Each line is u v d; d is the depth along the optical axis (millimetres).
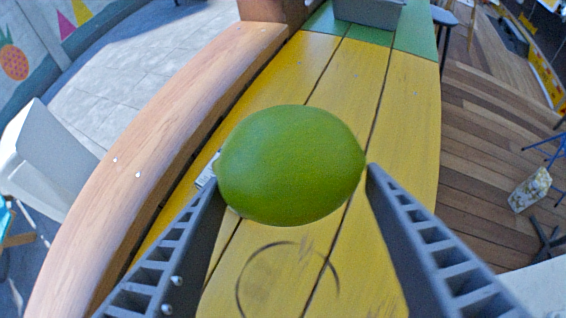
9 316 835
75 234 266
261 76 478
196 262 78
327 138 87
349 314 236
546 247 835
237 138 92
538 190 849
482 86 1726
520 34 2150
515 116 1498
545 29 1490
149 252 70
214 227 101
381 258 268
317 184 84
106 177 318
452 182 1271
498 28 2560
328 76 458
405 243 66
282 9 481
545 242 857
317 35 556
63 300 207
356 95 422
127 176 314
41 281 219
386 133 369
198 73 431
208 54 468
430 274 51
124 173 318
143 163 324
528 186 929
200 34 2643
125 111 1988
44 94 2883
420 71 452
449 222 1143
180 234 83
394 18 511
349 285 256
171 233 81
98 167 332
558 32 1230
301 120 89
